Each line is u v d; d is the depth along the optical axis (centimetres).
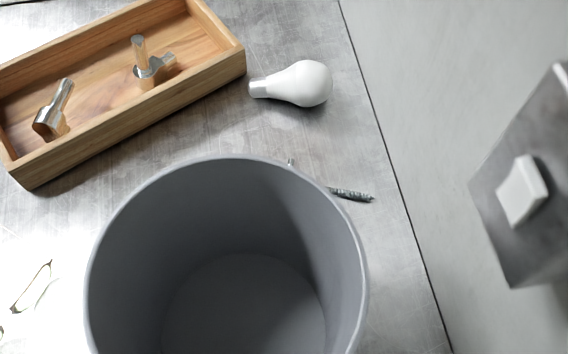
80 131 55.6
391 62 55.5
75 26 70.0
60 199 57.3
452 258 47.2
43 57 61.9
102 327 34.5
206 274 53.0
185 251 48.6
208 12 64.7
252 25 70.9
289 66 67.4
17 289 52.2
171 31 68.5
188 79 59.8
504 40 33.1
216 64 60.9
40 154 54.1
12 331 50.2
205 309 51.3
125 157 60.1
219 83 64.2
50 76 64.3
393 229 56.4
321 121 63.2
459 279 46.4
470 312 45.1
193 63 65.9
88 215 56.4
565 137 21.6
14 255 54.0
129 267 40.3
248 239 51.3
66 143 55.2
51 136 55.6
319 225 41.3
